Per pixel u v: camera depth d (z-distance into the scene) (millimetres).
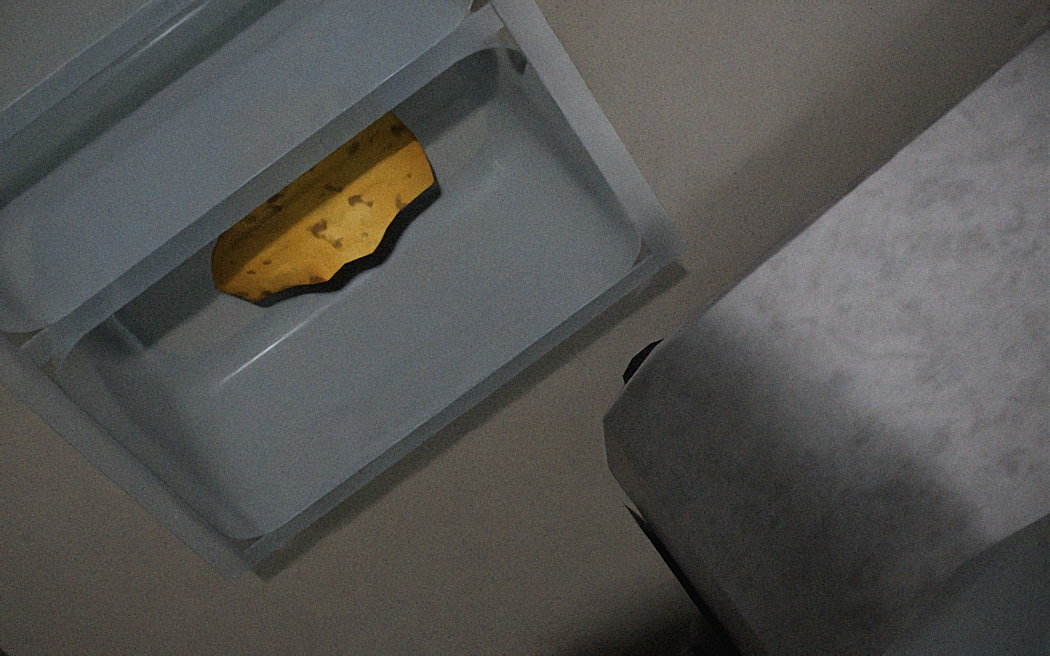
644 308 700
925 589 635
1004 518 633
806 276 680
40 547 643
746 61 650
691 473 678
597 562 777
